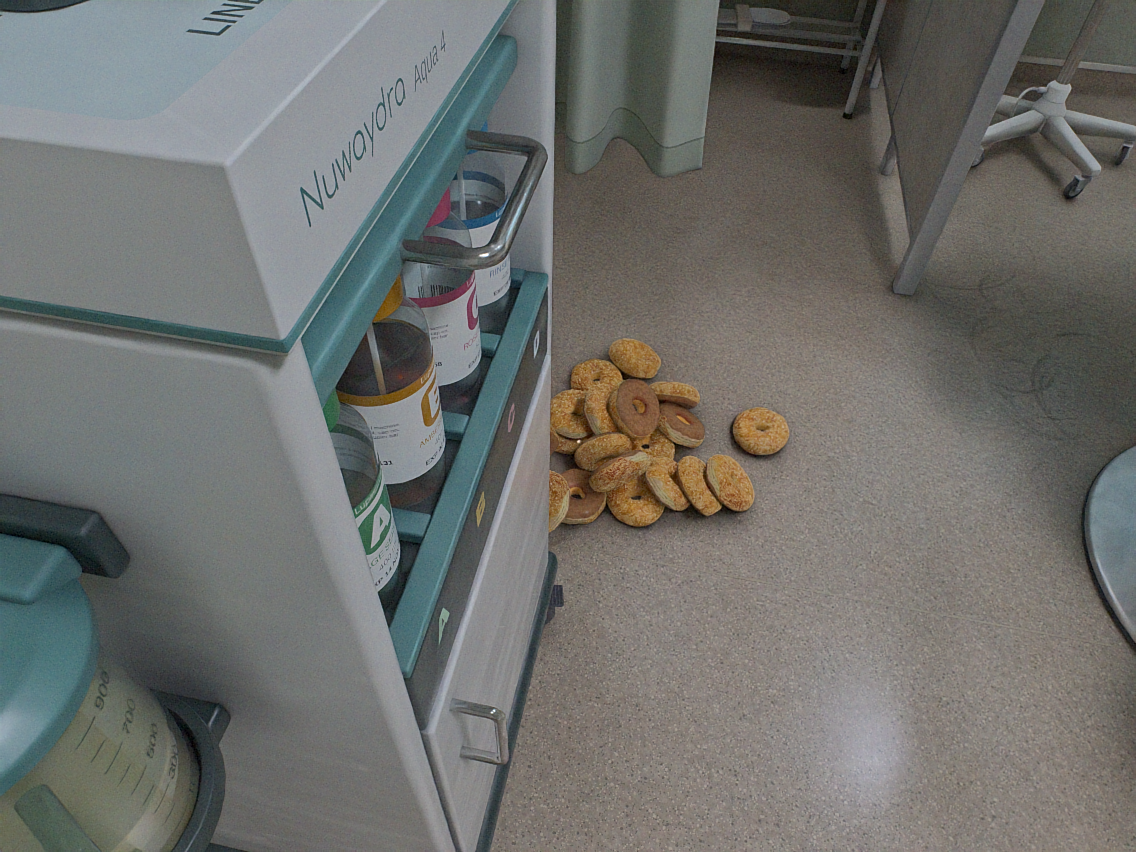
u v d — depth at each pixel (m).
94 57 0.210
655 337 1.534
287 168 0.203
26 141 0.182
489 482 0.561
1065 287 1.679
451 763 0.571
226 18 0.230
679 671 1.072
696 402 1.344
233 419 0.247
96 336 0.232
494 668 0.700
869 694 1.057
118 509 0.306
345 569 0.312
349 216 0.244
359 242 0.253
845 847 0.929
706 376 1.464
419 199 0.388
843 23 2.224
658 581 1.166
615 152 2.011
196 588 0.346
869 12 2.285
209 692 0.446
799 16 2.329
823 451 1.347
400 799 0.532
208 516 0.296
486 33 0.355
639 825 0.939
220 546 0.312
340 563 0.308
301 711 0.439
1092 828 0.951
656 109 1.456
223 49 0.216
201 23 0.227
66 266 0.211
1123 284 1.692
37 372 0.249
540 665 1.072
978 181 1.964
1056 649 1.109
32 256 0.211
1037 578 1.187
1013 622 1.136
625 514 1.214
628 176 1.934
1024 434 1.387
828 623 1.127
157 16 0.230
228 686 0.433
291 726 0.463
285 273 0.210
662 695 1.048
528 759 0.987
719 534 1.225
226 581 0.335
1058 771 0.996
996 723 1.035
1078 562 1.209
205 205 0.186
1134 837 0.946
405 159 0.282
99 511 0.311
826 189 1.919
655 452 1.292
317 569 0.311
